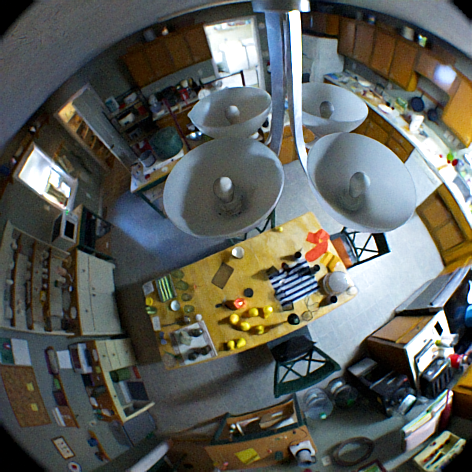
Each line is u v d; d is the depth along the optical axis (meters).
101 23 0.280
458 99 0.702
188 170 0.417
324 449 0.717
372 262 2.023
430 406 0.348
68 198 2.363
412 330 1.072
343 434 0.805
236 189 0.457
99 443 0.658
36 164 1.595
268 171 0.392
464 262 1.149
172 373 1.868
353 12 1.210
